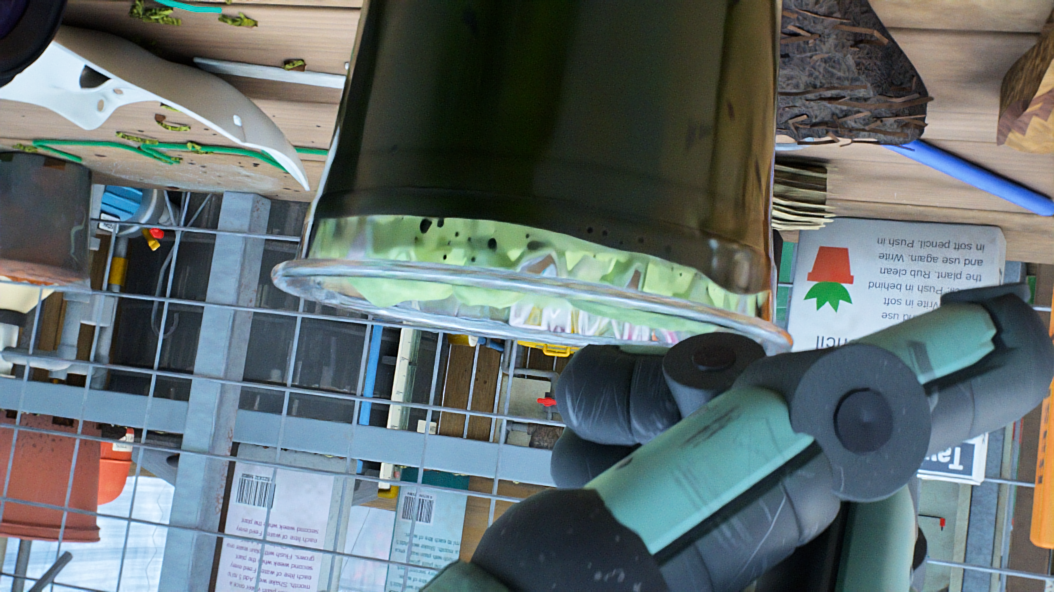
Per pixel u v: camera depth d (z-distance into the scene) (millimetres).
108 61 558
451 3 243
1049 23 439
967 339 158
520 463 958
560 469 215
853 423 151
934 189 689
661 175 236
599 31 237
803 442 149
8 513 1124
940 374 156
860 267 772
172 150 866
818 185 653
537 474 954
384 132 245
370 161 245
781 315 2268
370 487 4587
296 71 620
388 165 241
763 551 147
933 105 544
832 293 775
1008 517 801
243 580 1131
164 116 760
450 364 5517
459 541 1193
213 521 961
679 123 239
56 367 3647
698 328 276
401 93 244
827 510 150
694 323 275
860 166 662
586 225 229
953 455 737
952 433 157
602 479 151
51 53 616
